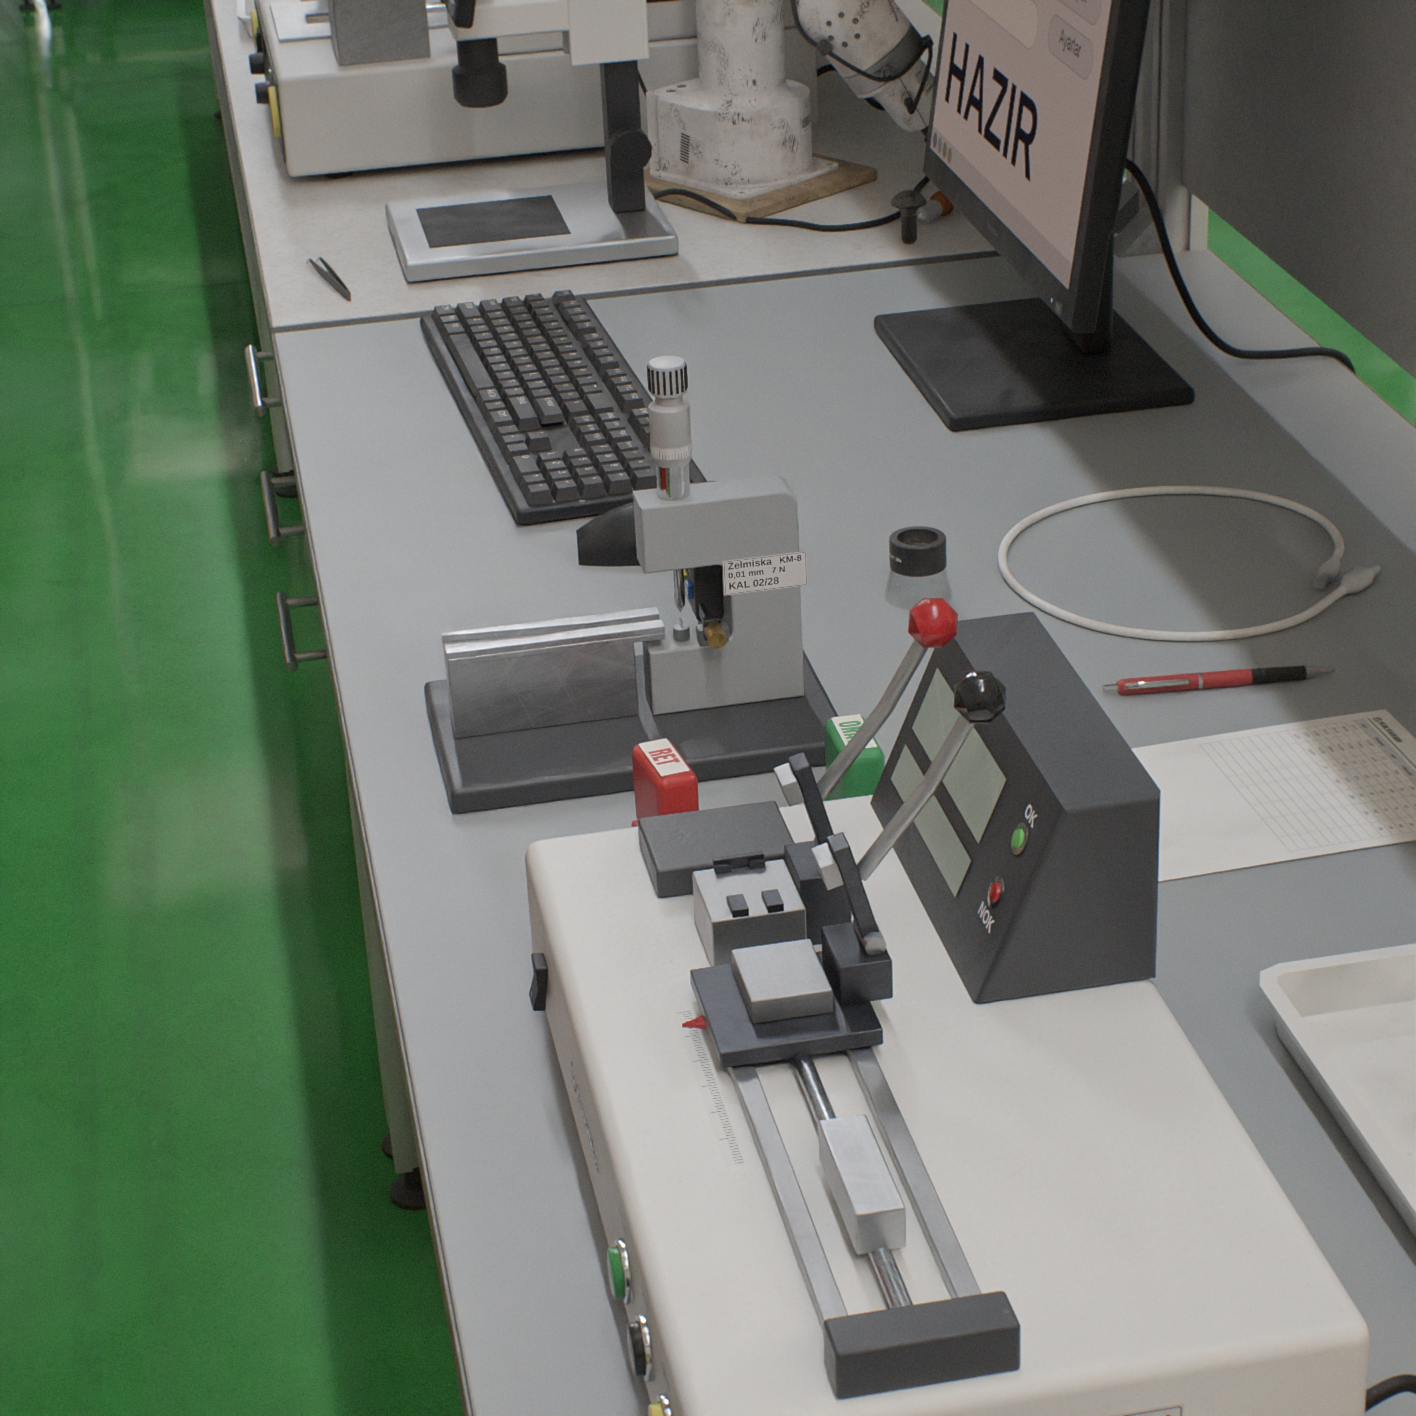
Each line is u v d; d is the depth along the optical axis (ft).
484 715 5.621
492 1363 4.045
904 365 7.456
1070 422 7.105
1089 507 6.631
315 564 6.552
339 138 9.131
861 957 4.168
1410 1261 4.152
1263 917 5.006
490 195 8.795
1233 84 7.628
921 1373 3.500
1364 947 4.905
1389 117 6.666
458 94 8.340
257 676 12.559
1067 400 7.111
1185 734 5.621
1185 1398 3.562
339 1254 8.900
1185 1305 3.626
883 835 4.129
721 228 8.623
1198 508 6.597
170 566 13.664
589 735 5.618
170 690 12.475
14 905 10.894
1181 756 5.534
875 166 9.120
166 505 14.338
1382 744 5.534
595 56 8.323
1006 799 4.321
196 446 15.034
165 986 10.332
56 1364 8.495
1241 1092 4.544
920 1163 3.879
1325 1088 4.467
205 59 22.329
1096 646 5.985
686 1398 3.525
